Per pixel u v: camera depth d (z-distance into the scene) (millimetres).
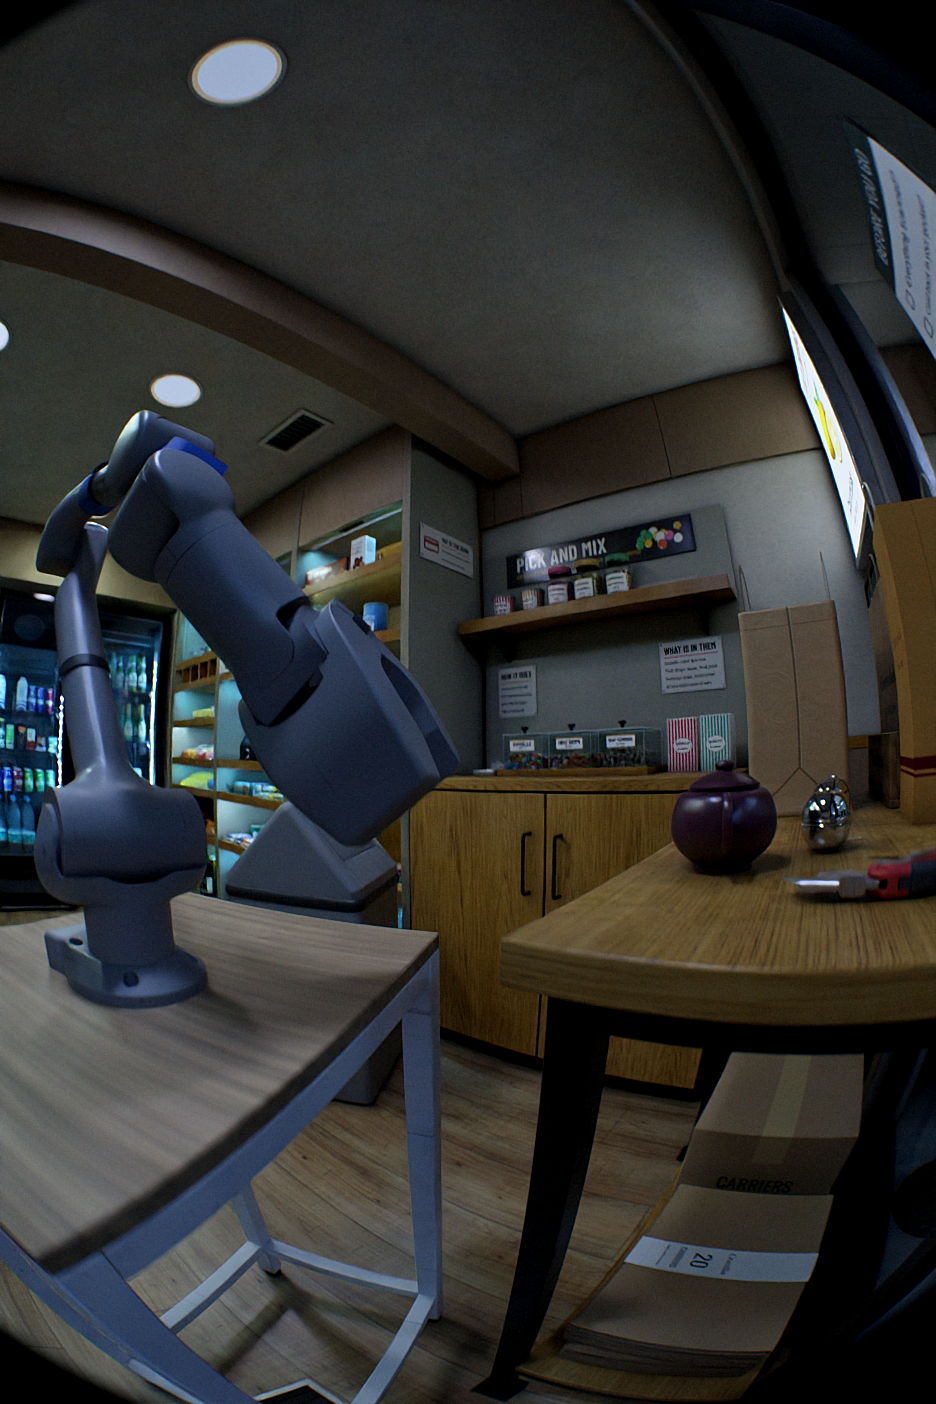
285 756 266
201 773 2918
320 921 467
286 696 277
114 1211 73
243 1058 206
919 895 181
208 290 922
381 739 251
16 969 231
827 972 147
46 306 907
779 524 1318
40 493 1993
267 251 971
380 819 256
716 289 1028
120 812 275
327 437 1951
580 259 1024
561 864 1243
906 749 409
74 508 402
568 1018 240
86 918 260
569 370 1528
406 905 1581
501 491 2008
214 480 297
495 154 695
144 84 310
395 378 1433
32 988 215
